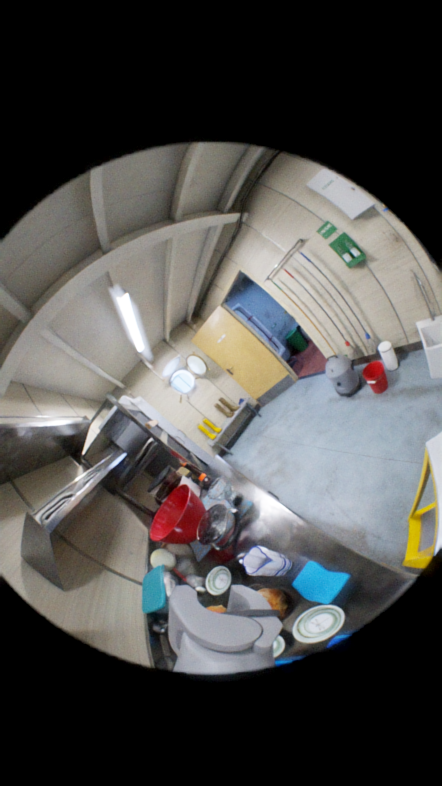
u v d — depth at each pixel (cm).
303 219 60.1
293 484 136.7
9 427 21.4
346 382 134.2
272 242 105.0
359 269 67.9
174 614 5.1
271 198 52.6
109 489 83.2
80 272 47.3
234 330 262.4
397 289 48.0
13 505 19.4
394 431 72.8
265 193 48.8
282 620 9.3
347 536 58.6
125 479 114.5
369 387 121.0
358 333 124.3
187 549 50.4
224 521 37.3
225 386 325.0
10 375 43.4
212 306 264.7
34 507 28.9
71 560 24.4
